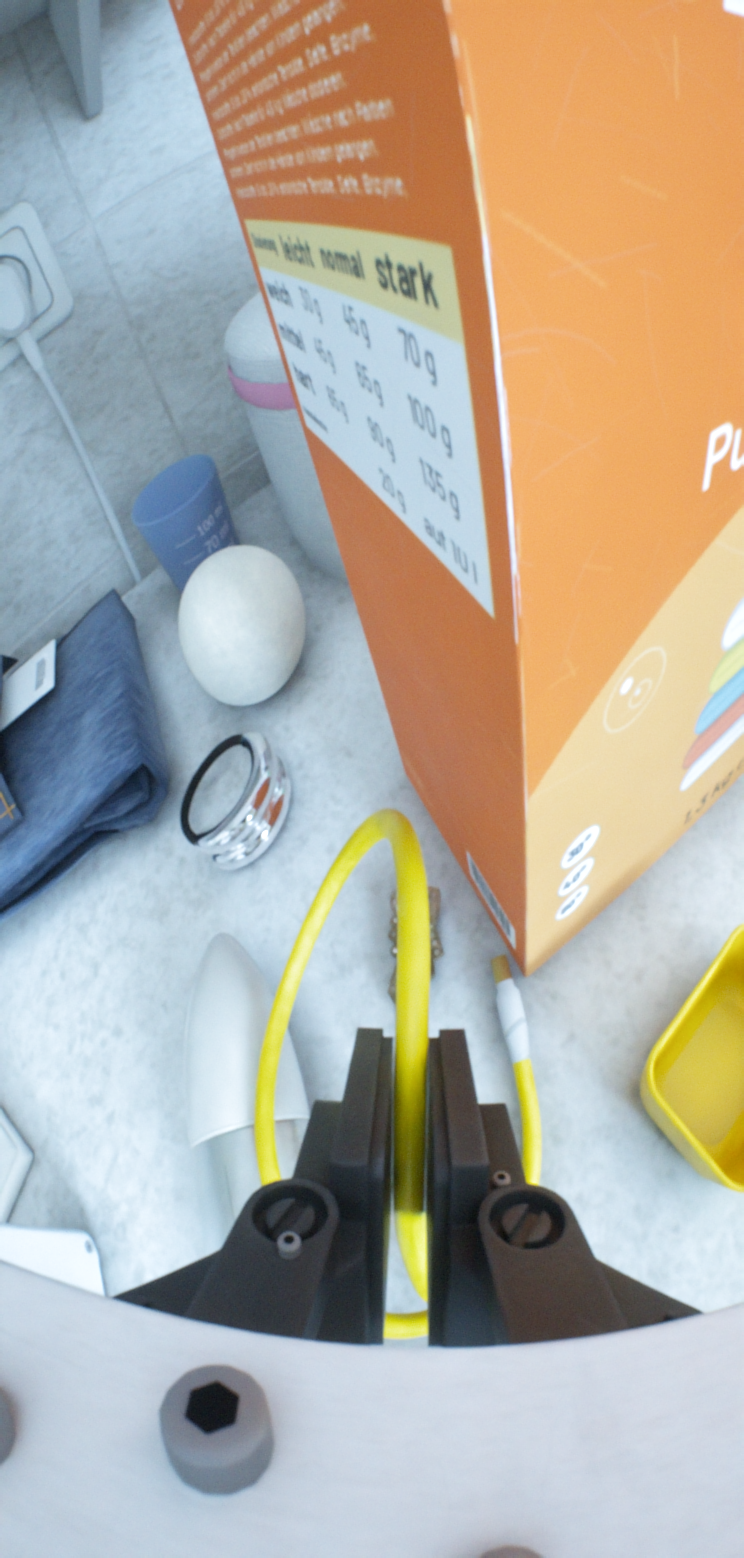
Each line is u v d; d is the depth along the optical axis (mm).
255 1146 147
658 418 66
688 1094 159
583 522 71
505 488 62
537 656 84
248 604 244
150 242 303
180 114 258
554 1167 163
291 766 269
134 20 199
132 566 415
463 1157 64
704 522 85
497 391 54
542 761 104
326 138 53
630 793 140
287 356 117
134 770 237
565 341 52
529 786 107
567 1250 50
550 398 56
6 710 283
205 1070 163
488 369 53
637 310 54
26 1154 199
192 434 405
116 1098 210
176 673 326
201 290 343
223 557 249
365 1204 63
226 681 256
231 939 202
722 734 158
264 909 236
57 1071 222
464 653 104
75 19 140
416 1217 93
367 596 159
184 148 275
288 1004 170
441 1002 199
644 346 57
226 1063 163
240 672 253
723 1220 138
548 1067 179
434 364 62
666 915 191
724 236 51
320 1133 82
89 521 395
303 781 263
